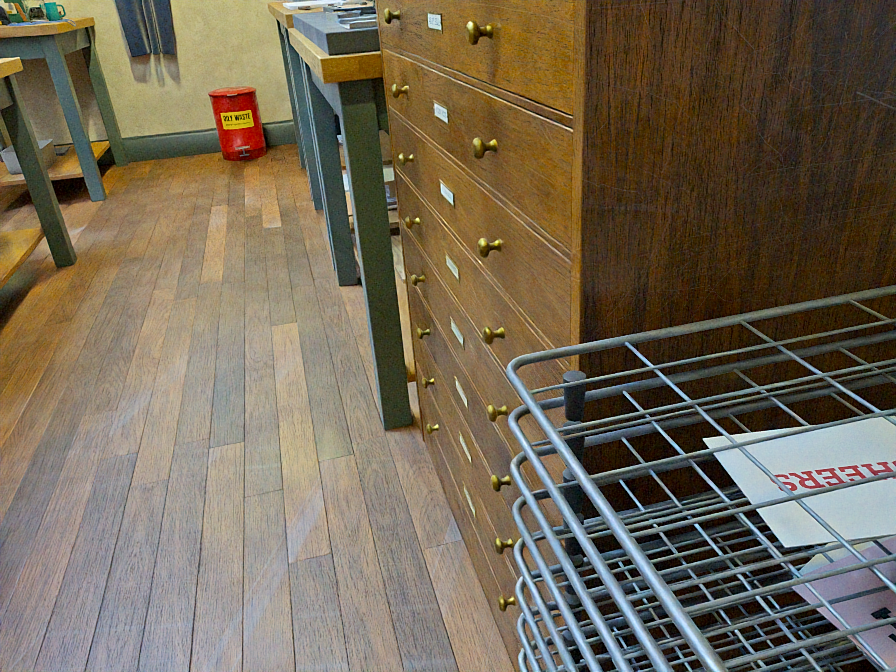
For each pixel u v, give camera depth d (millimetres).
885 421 511
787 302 638
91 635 1250
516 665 1104
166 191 4023
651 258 583
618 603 387
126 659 1199
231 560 1384
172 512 1525
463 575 1305
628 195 554
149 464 1689
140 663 1190
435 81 940
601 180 543
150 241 3224
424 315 1356
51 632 1264
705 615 800
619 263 578
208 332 2318
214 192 3932
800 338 537
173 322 2409
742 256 605
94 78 4437
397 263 2364
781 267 620
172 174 4392
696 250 591
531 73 603
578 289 582
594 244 565
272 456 1679
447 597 1262
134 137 4740
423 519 1446
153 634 1240
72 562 1415
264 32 4673
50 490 1628
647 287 595
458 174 907
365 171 1458
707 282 608
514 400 836
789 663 448
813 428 437
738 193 578
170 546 1432
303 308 2436
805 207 599
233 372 2063
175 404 1926
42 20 3702
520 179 677
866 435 498
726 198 577
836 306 654
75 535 1485
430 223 1141
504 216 747
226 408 1888
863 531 418
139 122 4718
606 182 544
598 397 574
